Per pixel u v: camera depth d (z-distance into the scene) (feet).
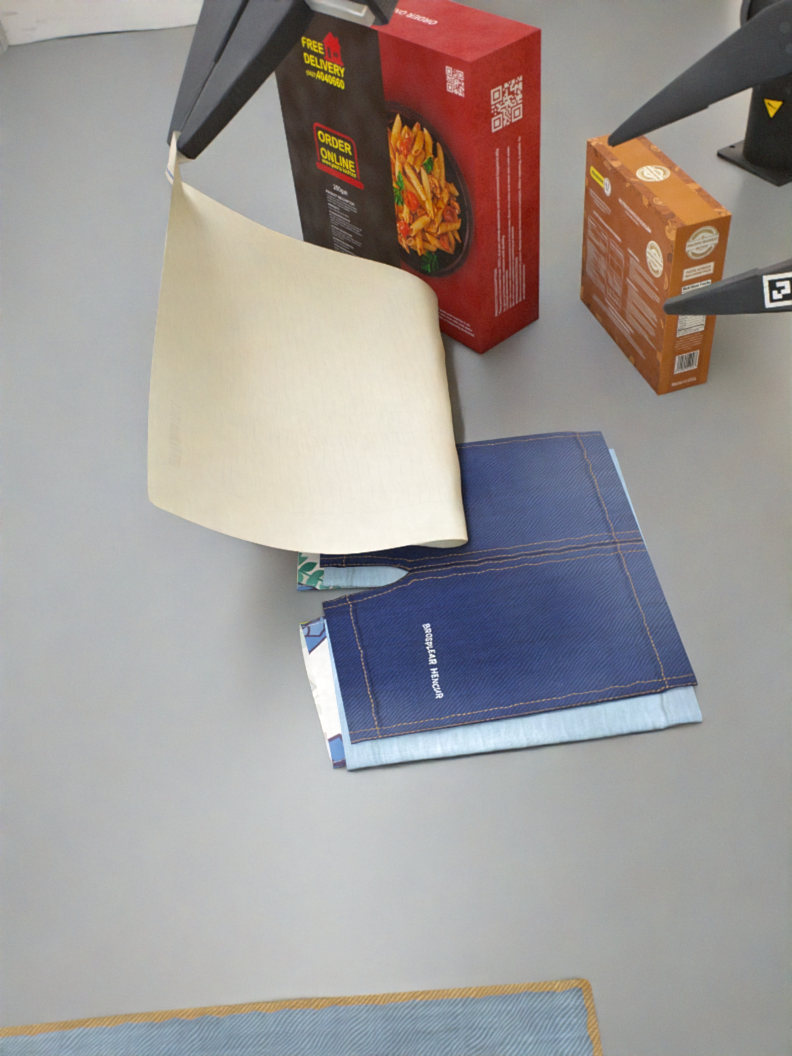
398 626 1.946
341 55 2.341
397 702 1.828
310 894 1.626
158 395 1.695
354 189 2.583
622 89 3.479
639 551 2.023
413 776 1.753
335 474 2.029
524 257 2.461
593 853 1.629
